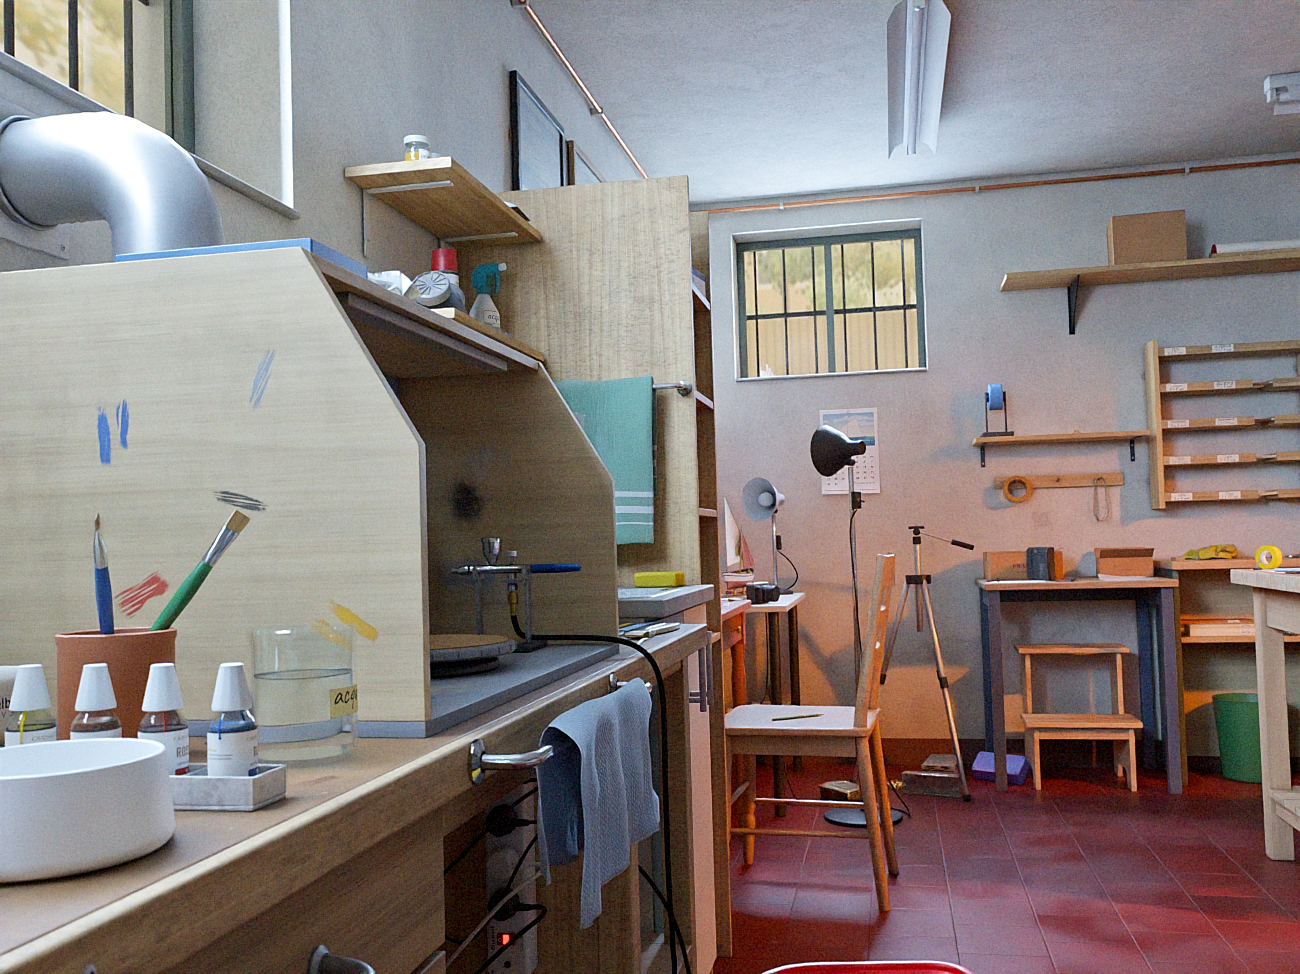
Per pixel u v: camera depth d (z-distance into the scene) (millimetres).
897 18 3157
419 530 832
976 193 4797
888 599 3286
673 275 2443
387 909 703
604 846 967
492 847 1417
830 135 4216
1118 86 3826
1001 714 4255
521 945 1405
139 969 456
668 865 1406
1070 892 3054
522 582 1429
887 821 3269
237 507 862
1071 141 4358
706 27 3295
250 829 571
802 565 4896
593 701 997
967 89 3814
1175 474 4607
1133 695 4614
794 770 4720
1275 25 3391
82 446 890
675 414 2433
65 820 492
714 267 5012
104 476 886
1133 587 4158
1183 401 4609
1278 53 3595
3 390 906
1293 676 4487
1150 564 4390
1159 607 4534
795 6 3180
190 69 1884
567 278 2490
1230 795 4089
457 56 2604
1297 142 4445
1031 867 3289
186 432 873
